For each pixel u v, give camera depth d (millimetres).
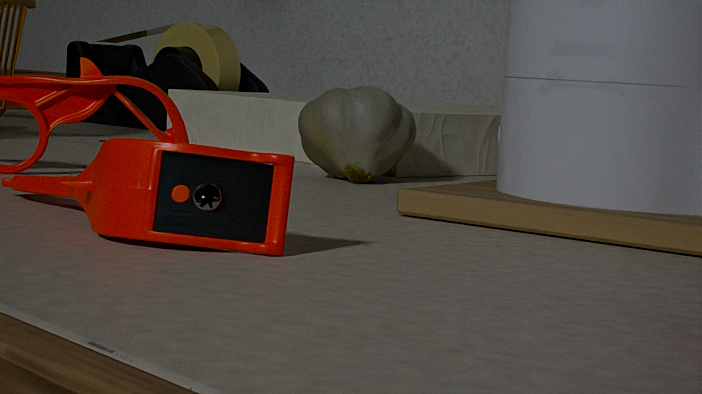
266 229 295
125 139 297
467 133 554
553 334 221
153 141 293
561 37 364
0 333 196
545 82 370
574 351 208
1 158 511
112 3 1076
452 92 772
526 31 378
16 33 689
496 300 251
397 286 261
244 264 278
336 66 854
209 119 644
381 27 819
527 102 377
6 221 325
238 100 622
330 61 859
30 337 193
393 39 811
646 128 354
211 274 262
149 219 291
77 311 217
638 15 352
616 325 232
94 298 229
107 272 258
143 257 280
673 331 230
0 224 319
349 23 843
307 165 566
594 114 359
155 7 1025
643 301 260
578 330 226
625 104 355
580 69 361
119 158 297
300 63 884
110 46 835
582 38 360
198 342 199
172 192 292
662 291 274
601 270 300
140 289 241
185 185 293
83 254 279
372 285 260
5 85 446
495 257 311
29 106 447
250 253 295
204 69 764
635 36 352
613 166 358
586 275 290
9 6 665
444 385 180
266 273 268
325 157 491
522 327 225
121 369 176
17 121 782
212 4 963
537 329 224
